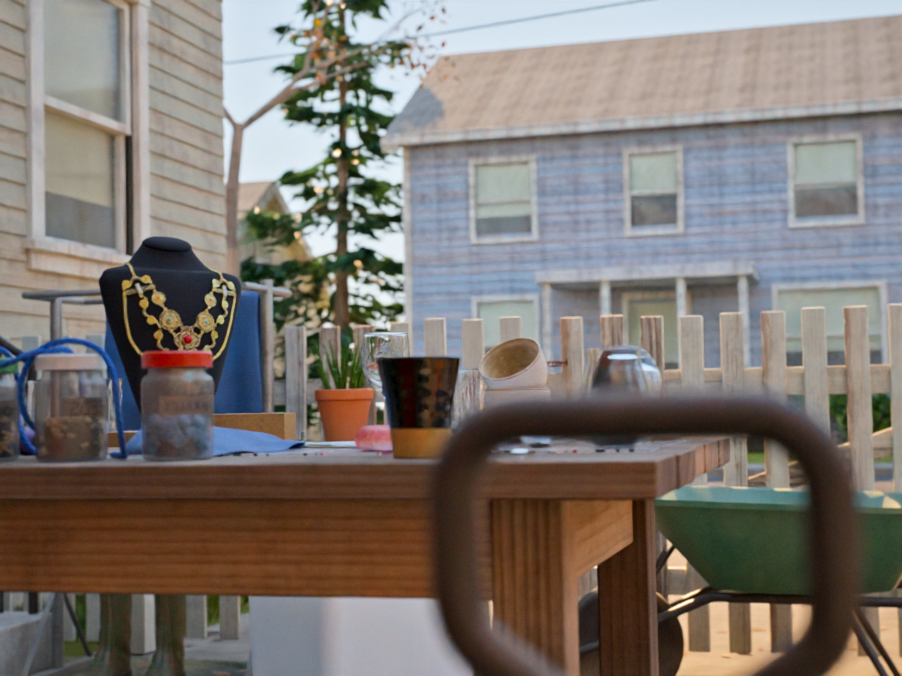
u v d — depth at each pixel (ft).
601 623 6.241
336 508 4.646
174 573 4.791
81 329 22.274
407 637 10.364
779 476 14.373
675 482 4.590
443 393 4.599
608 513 5.625
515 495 4.291
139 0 24.208
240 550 4.730
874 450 14.213
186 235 25.898
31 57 20.981
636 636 6.198
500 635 1.527
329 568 4.644
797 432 1.417
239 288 6.440
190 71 26.280
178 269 6.250
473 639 1.515
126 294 6.107
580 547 5.037
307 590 4.662
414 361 4.555
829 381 14.348
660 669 13.068
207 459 4.930
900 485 14.060
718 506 12.074
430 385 4.570
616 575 6.232
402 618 10.315
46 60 22.290
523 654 1.519
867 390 14.177
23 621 15.171
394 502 4.593
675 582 14.682
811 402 14.317
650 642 6.191
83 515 4.891
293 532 4.683
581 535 5.063
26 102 20.969
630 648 6.203
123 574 4.842
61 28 22.807
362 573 4.613
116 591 4.847
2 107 20.393
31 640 15.256
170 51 25.482
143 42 24.339
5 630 14.800
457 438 1.514
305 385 15.804
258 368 15.210
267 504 4.711
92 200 23.580
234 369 15.285
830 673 1.425
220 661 15.876
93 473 4.673
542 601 4.418
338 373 14.466
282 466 4.496
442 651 10.737
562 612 4.406
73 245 22.462
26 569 4.941
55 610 15.105
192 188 26.229
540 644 4.415
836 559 1.411
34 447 5.300
